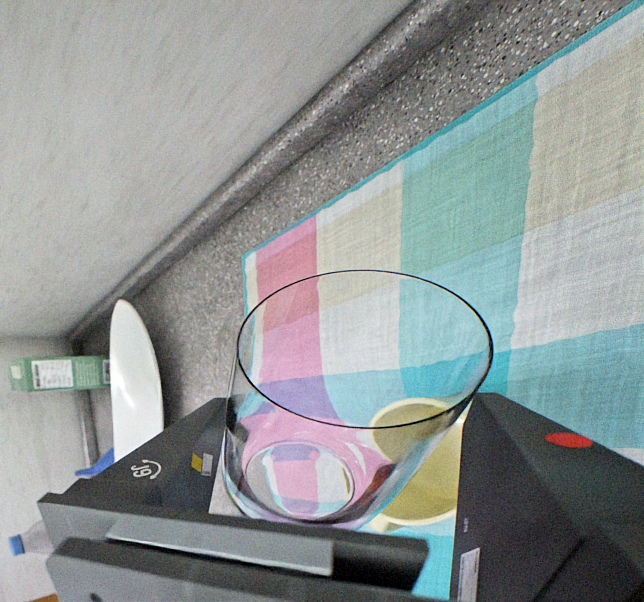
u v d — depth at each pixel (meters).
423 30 0.212
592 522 0.058
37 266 0.468
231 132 0.292
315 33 0.221
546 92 0.192
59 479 0.829
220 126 0.285
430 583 0.309
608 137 0.179
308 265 0.332
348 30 0.221
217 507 0.535
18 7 0.188
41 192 0.333
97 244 0.437
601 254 0.190
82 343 0.785
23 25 0.196
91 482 0.098
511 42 0.198
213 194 0.367
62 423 0.810
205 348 0.476
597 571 0.053
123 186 0.341
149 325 0.567
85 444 0.830
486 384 0.246
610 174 0.181
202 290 0.454
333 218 0.303
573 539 0.058
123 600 0.067
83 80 0.233
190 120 0.276
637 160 0.173
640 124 0.170
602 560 0.052
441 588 0.302
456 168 0.231
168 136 0.288
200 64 0.232
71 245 0.431
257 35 0.218
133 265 0.504
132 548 0.065
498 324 0.233
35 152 0.286
